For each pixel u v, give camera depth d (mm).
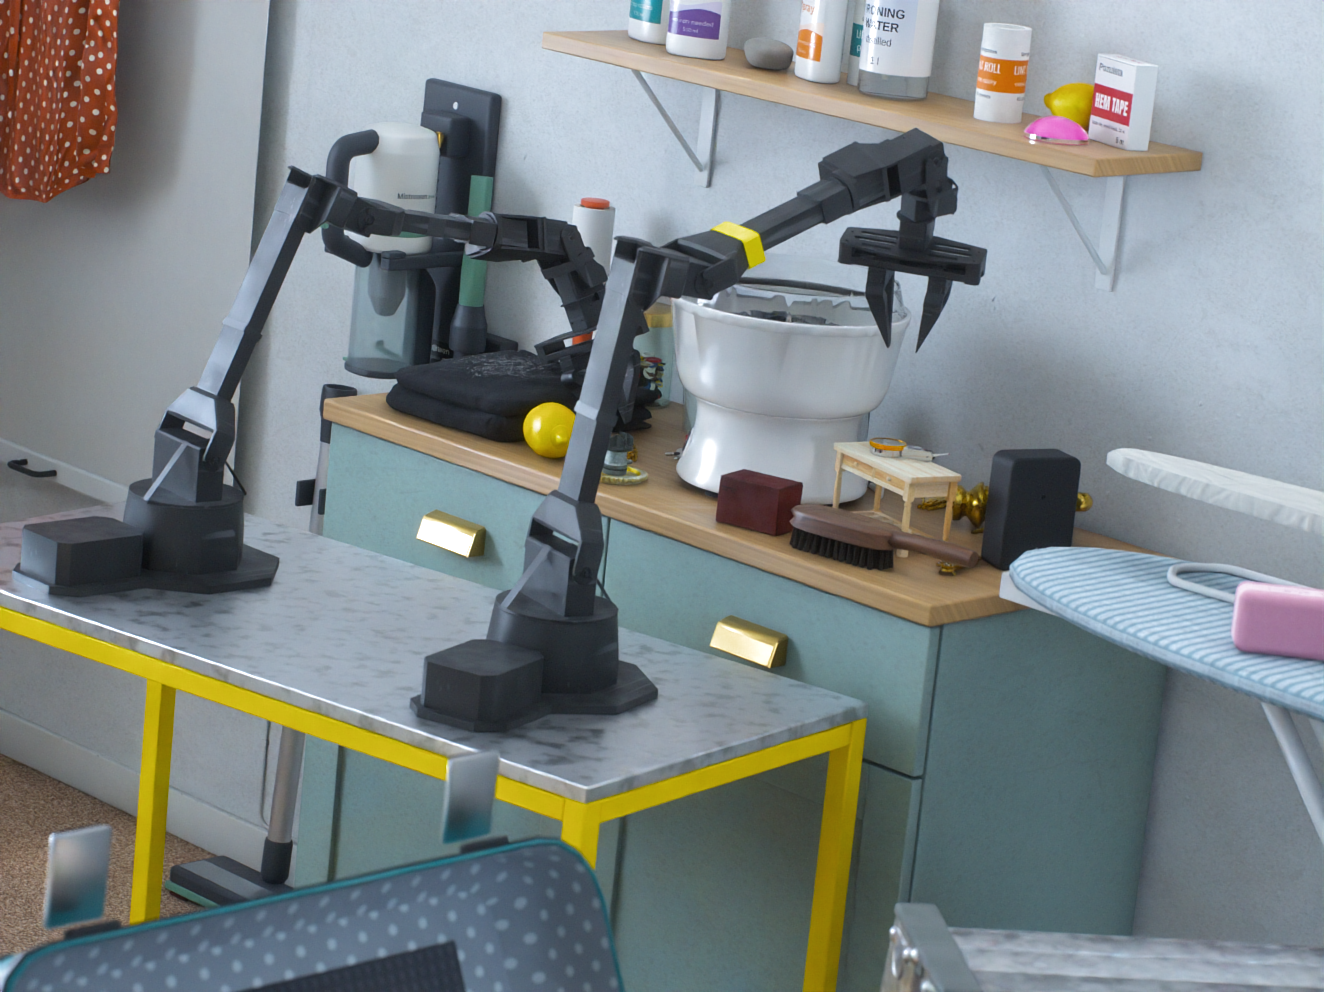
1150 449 4304
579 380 4486
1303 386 4153
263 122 5312
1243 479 3910
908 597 3995
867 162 4001
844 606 4070
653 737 3816
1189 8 4213
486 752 2758
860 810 4081
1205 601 3857
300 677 3891
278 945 2715
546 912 2842
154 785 4608
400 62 5107
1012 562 4140
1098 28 4301
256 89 5262
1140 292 4294
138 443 5513
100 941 2502
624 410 4468
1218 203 4209
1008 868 4174
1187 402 4263
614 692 3919
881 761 4053
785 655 4133
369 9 5140
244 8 5264
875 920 4080
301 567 4294
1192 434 4262
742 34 4676
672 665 4068
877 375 4291
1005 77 4267
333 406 4597
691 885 4276
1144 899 4367
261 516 5391
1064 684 4170
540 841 2773
